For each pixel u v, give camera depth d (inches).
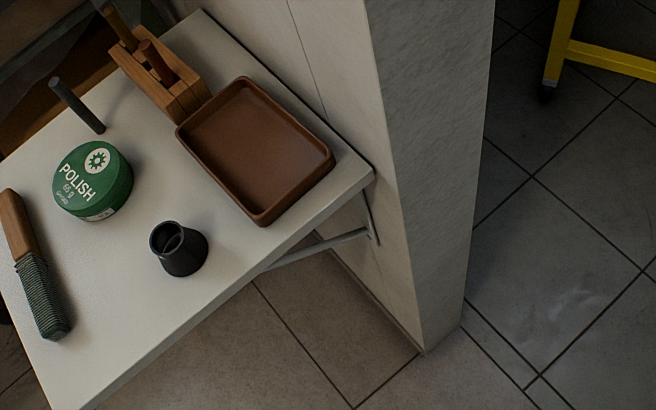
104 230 18.17
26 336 16.99
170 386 47.33
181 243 15.75
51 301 16.58
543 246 45.97
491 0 12.64
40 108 31.66
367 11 10.10
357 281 45.27
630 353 40.61
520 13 57.61
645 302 42.03
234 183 17.69
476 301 45.16
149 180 18.68
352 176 17.07
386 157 15.46
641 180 46.58
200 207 17.74
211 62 20.57
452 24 12.29
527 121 51.58
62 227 18.62
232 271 16.49
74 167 18.25
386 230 22.48
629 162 47.56
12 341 52.73
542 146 50.10
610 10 55.45
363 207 22.05
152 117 19.96
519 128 51.43
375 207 21.22
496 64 55.24
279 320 48.02
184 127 18.59
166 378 47.74
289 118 17.83
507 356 42.68
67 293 17.38
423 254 23.38
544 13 56.98
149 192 18.46
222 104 19.14
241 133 18.53
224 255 16.78
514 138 51.08
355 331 46.20
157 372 48.16
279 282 49.62
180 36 21.63
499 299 44.82
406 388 43.26
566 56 45.49
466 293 45.64
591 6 56.18
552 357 41.86
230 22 19.97
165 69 17.93
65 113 21.15
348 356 45.38
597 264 44.27
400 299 33.19
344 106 15.44
